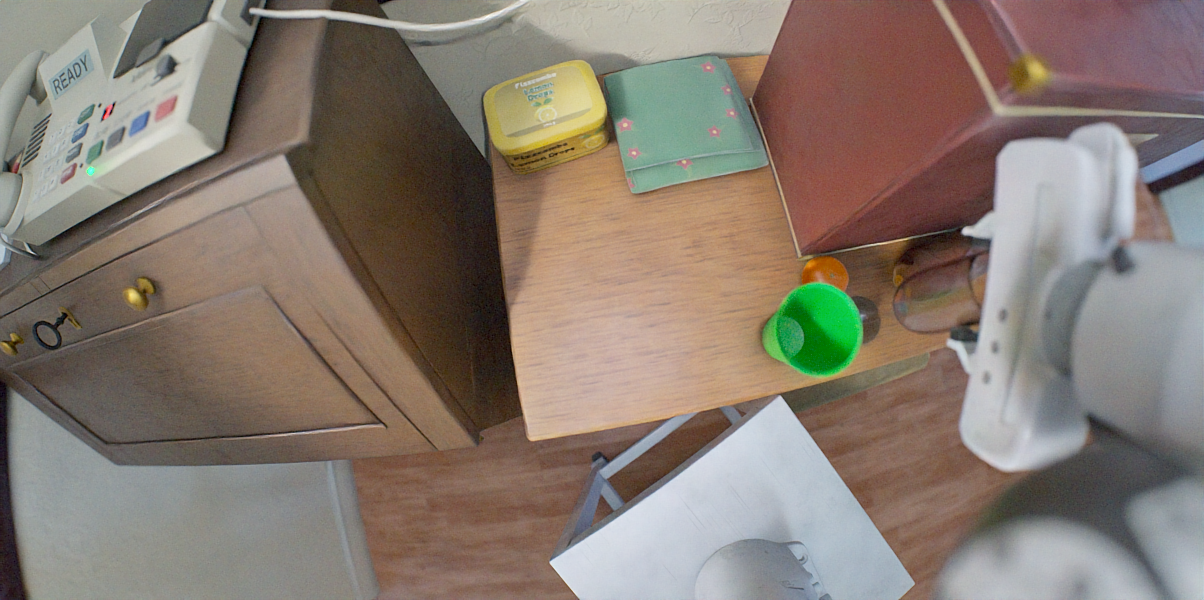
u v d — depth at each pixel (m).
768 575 0.409
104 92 0.186
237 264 0.241
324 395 0.347
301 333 0.293
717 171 0.474
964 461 1.107
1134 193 1.285
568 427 0.441
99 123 0.180
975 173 0.257
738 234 0.478
